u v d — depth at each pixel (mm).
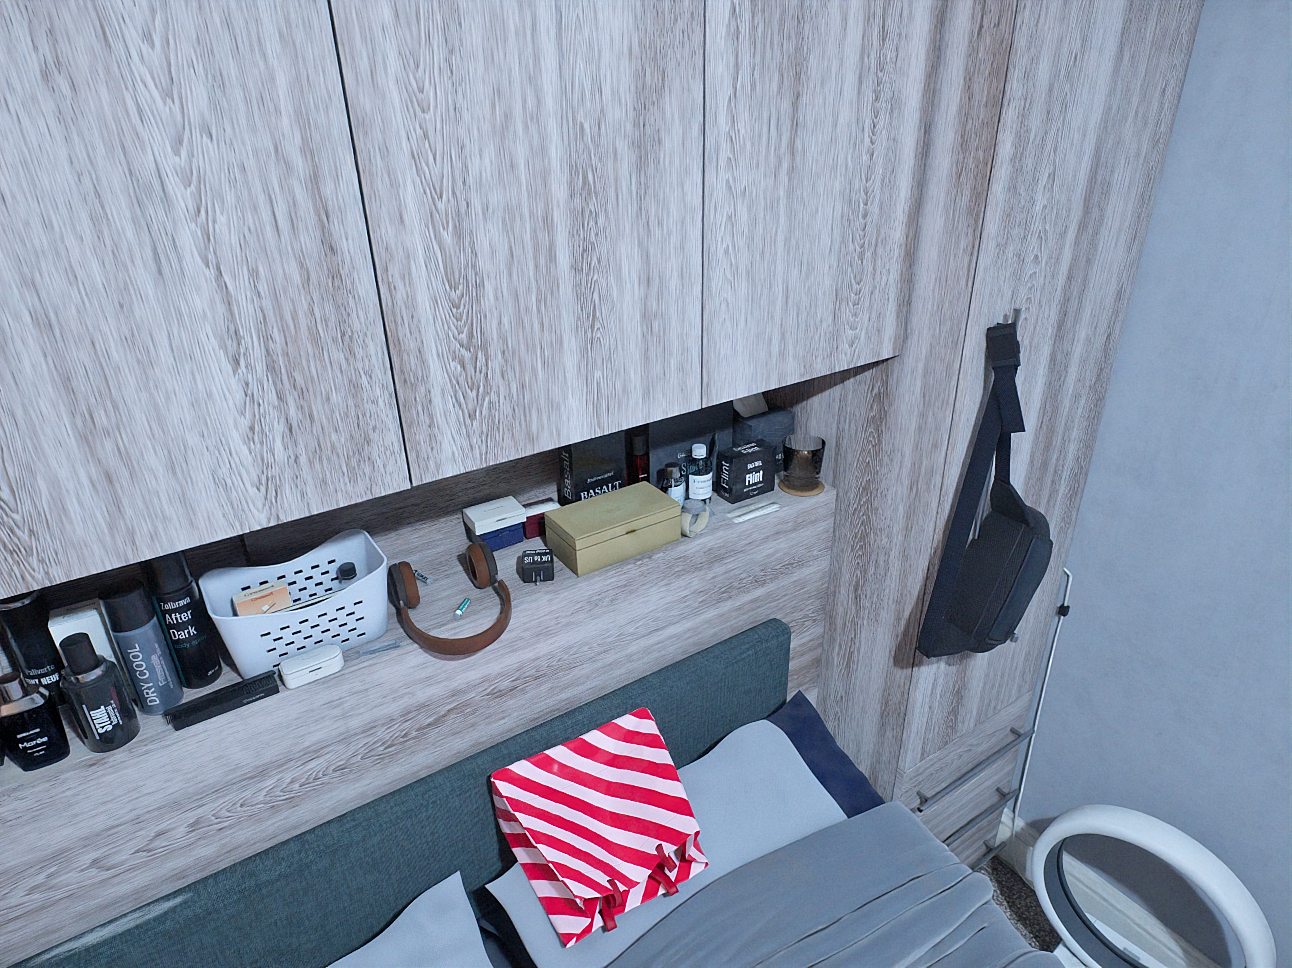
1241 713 1456
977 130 1105
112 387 712
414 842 1167
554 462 1431
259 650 1031
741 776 1295
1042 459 1443
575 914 1075
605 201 917
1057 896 1651
